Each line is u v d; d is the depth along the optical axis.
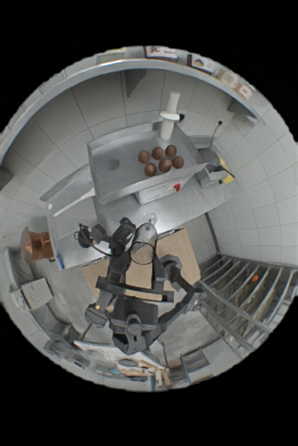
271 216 0.407
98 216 0.593
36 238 0.582
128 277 0.699
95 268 0.697
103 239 0.303
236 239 0.951
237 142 0.495
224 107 0.282
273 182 0.307
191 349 1.054
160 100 0.291
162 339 1.169
